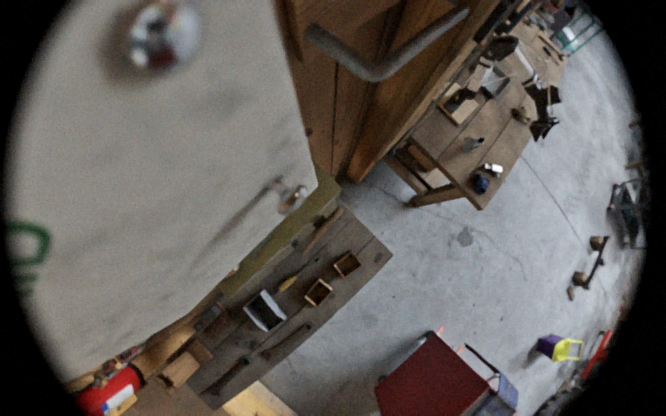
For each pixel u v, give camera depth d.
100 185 0.053
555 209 1.787
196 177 0.094
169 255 0.127
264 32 0.061
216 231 0.164
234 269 0.563
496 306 1.668
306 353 1.648
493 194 0.962
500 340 1.614
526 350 1.578
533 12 1.278
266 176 0.160
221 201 0.133
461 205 1.812
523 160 1.868
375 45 0.426
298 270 0.888
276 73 0.082
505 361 1.574
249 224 0.224
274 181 0.174
